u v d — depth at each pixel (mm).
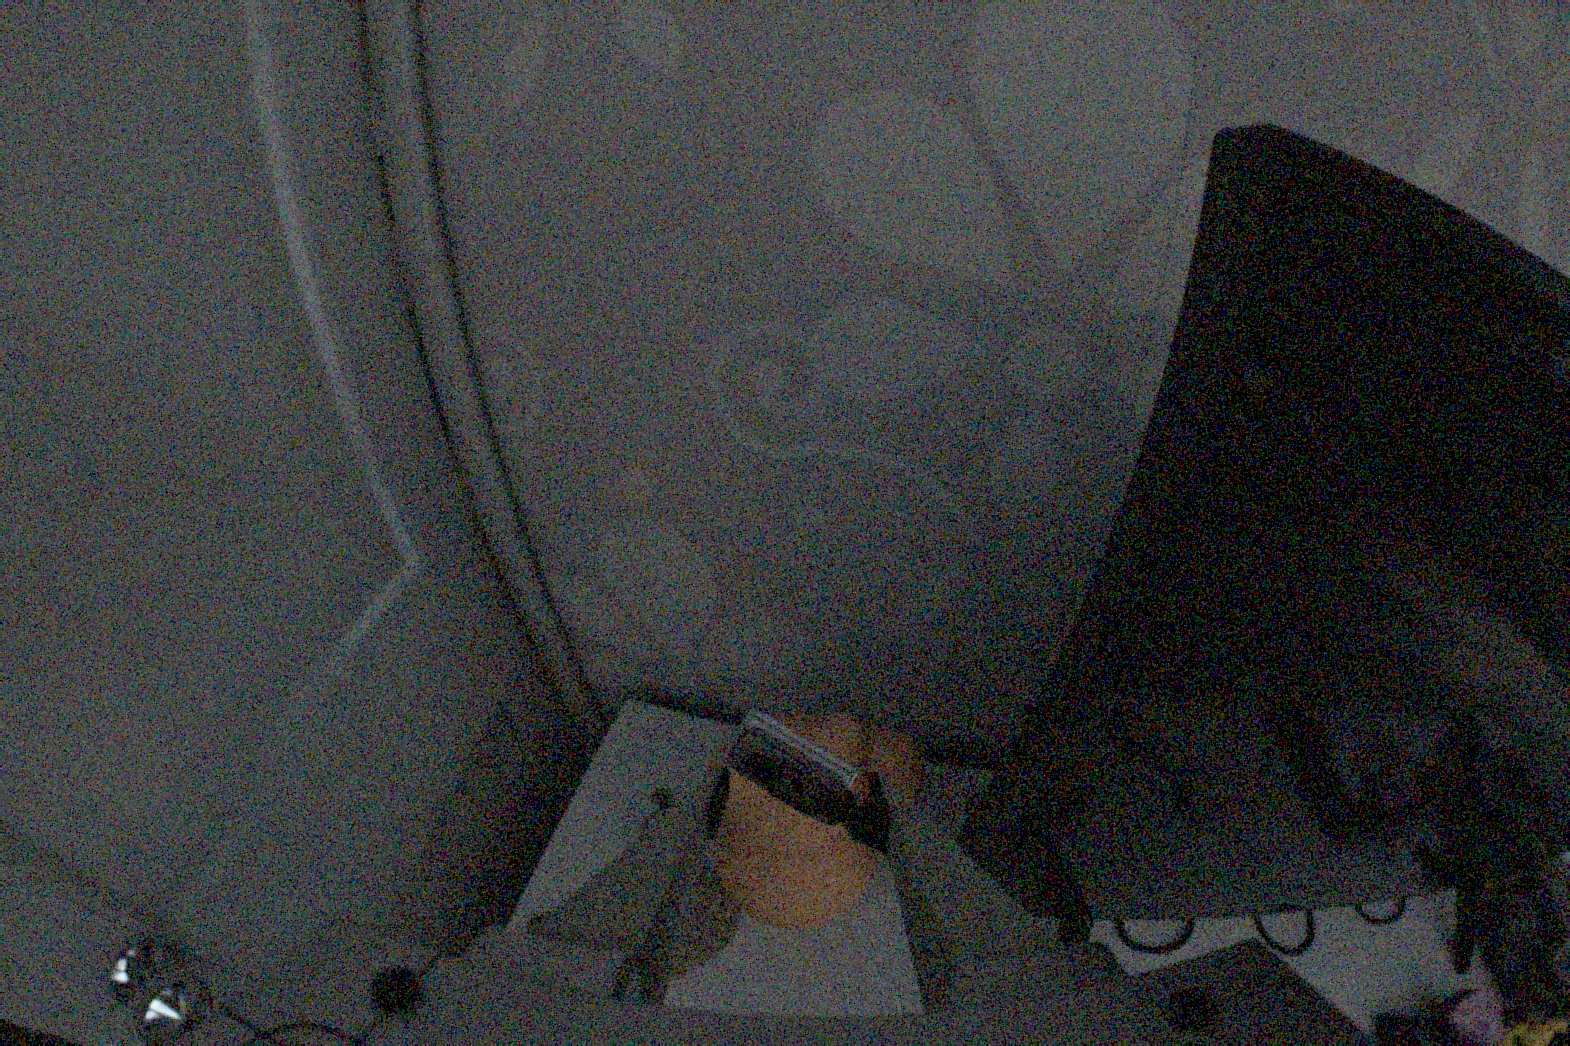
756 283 278
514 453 398
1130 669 142
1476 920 191
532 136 241
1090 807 193
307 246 222
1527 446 61
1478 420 65
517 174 257
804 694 492
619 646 521
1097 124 183
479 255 296
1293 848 192
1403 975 207
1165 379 111
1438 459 76
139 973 95
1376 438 81
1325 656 119
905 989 308
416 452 364
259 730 224
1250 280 75
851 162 227
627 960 61
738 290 283
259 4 118
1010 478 313
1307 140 56
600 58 208
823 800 137
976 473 317
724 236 265
